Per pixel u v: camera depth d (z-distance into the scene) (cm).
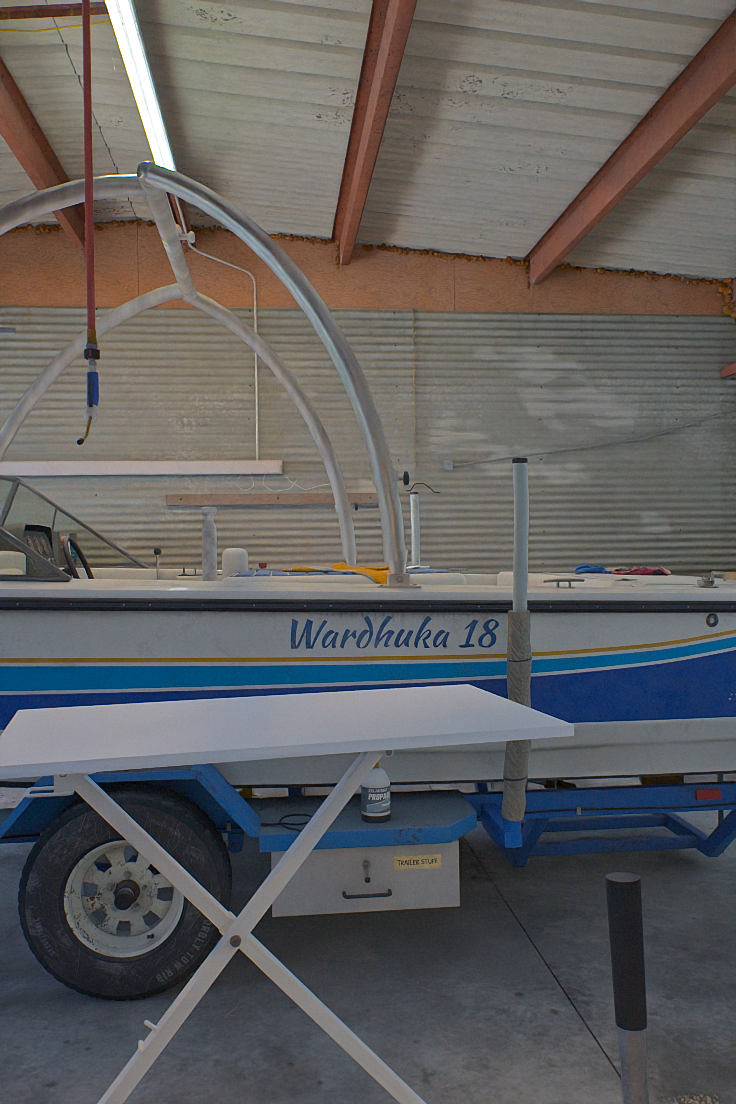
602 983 292.8
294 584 309.1
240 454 731.8
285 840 287.5
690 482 770.7
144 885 290.1
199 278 729.3
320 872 293.0
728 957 309.9
